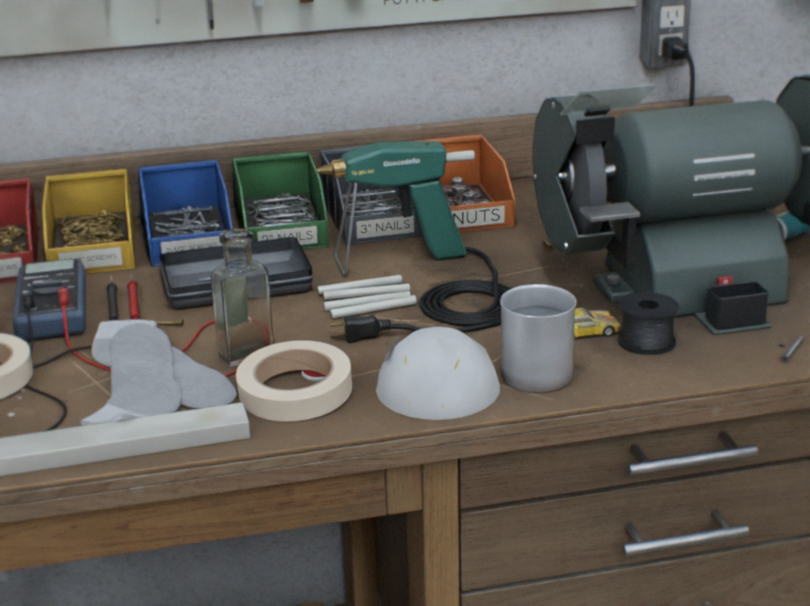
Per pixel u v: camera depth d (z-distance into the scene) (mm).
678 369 1337
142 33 1677
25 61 1677
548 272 1564
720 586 1477
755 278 1451
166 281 1517
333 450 1228
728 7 1859
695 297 1441
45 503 1185
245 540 2059
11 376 1315
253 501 1291
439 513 1347
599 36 1834
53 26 1649
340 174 1532
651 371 1335
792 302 1472
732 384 1305
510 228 1693
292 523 1312
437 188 1561
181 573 2059
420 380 1257
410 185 1554
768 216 1468
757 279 1452
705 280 1439
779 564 1483
